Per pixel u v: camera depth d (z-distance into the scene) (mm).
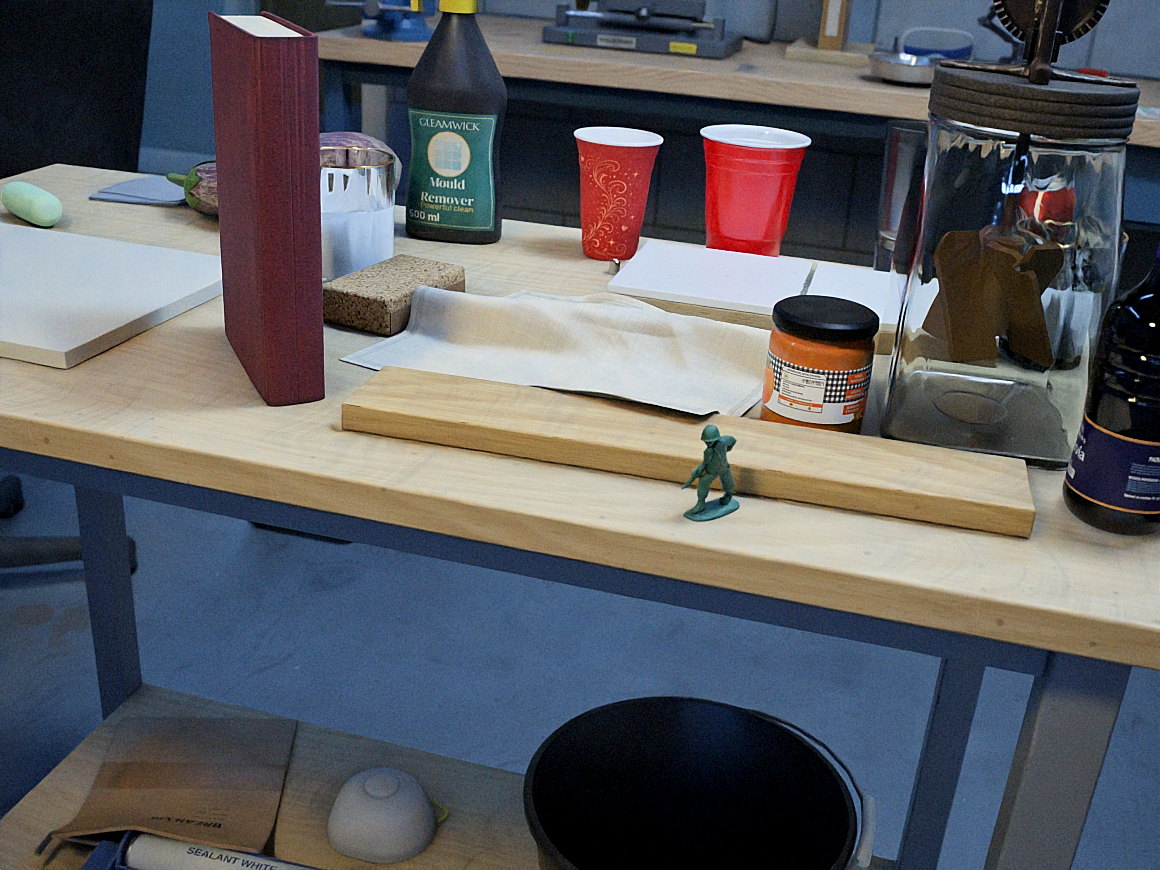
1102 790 1802
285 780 1423
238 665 1963
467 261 1085
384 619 2114
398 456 707
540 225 1218
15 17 1538
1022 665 653
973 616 607
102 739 1467
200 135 5009
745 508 673
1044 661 649
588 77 2169
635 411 744
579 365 850
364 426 731
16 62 1574
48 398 753
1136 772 1845
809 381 739
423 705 1899
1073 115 673
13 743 1749
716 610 692
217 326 891
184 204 1204
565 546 656
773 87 2089
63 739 1765
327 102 2374
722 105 2178
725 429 727
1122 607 598
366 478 678
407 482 677
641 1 2322
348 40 2263
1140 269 2671
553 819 1143
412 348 869
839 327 725
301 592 2177
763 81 2090
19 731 1774
